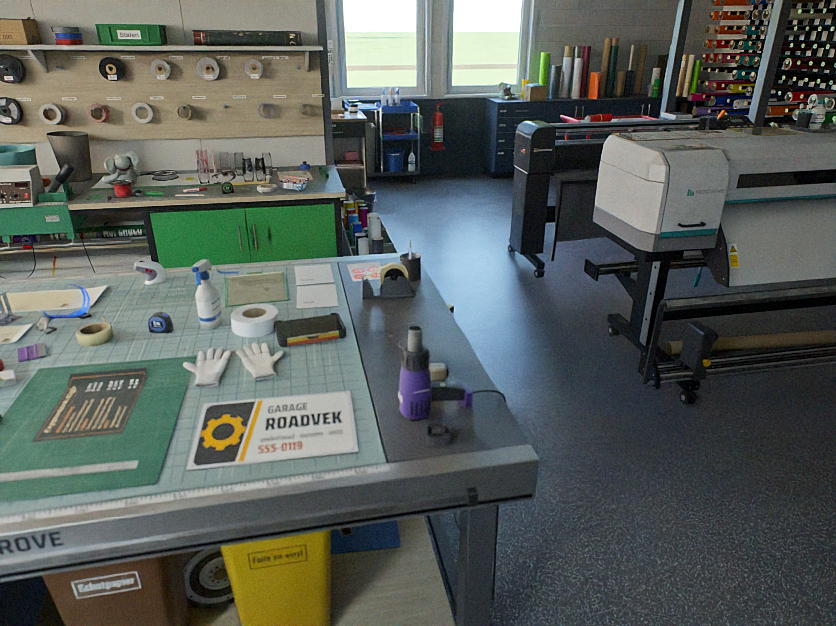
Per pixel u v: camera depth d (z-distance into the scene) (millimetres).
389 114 7898
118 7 3984
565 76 7972
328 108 4488
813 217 3190
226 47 3954
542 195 4871
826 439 3056
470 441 1555
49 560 1310
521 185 4890
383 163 8141
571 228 4913
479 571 1755
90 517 1317
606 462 2884
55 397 1728
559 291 4712
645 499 2663
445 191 7489
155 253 3857
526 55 8039
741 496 2685
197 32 4054
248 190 3935
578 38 7991
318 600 1807
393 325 2148
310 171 4442
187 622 1922
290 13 4192
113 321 2170
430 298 2359
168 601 1700
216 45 4014
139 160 4380
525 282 4874
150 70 4143
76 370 1861
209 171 4402
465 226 6208
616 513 2586
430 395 1624
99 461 1478
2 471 1447
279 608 1788
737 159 2981
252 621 1790
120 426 1604
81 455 1499
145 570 1618
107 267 4345
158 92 4206
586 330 4117
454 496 1470
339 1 7319
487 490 1500
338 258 2755
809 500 2667
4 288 2432
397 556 2171
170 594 1700
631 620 2128
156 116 4264
